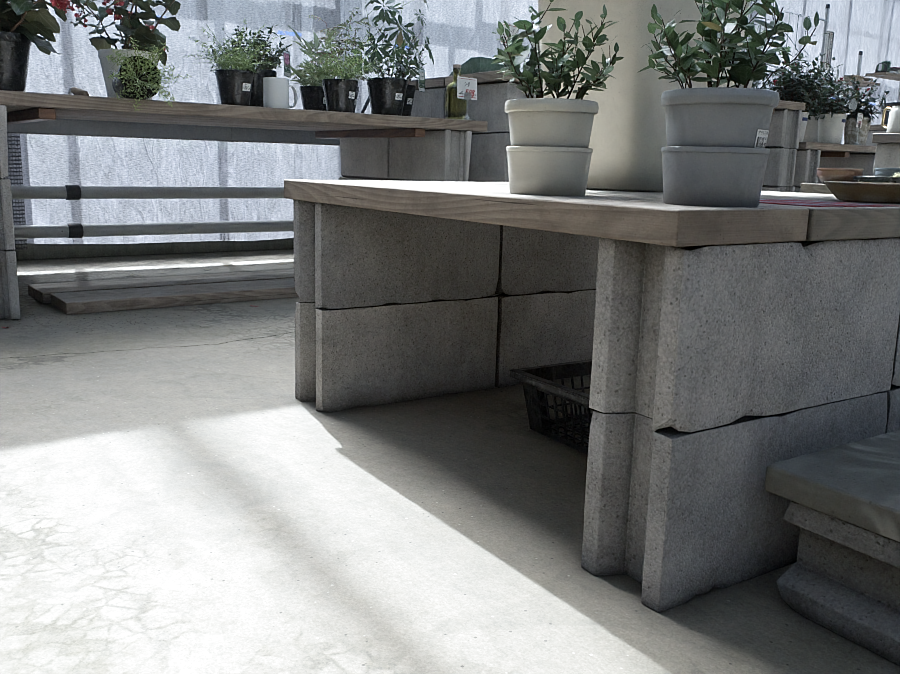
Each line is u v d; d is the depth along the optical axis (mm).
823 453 942
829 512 846
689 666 796
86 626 836
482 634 841
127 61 2329
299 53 3789
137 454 1320
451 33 4249
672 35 879
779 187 4342
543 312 1800
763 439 935
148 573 945
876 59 6585
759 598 925
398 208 1235
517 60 1040
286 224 3654
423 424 1510
